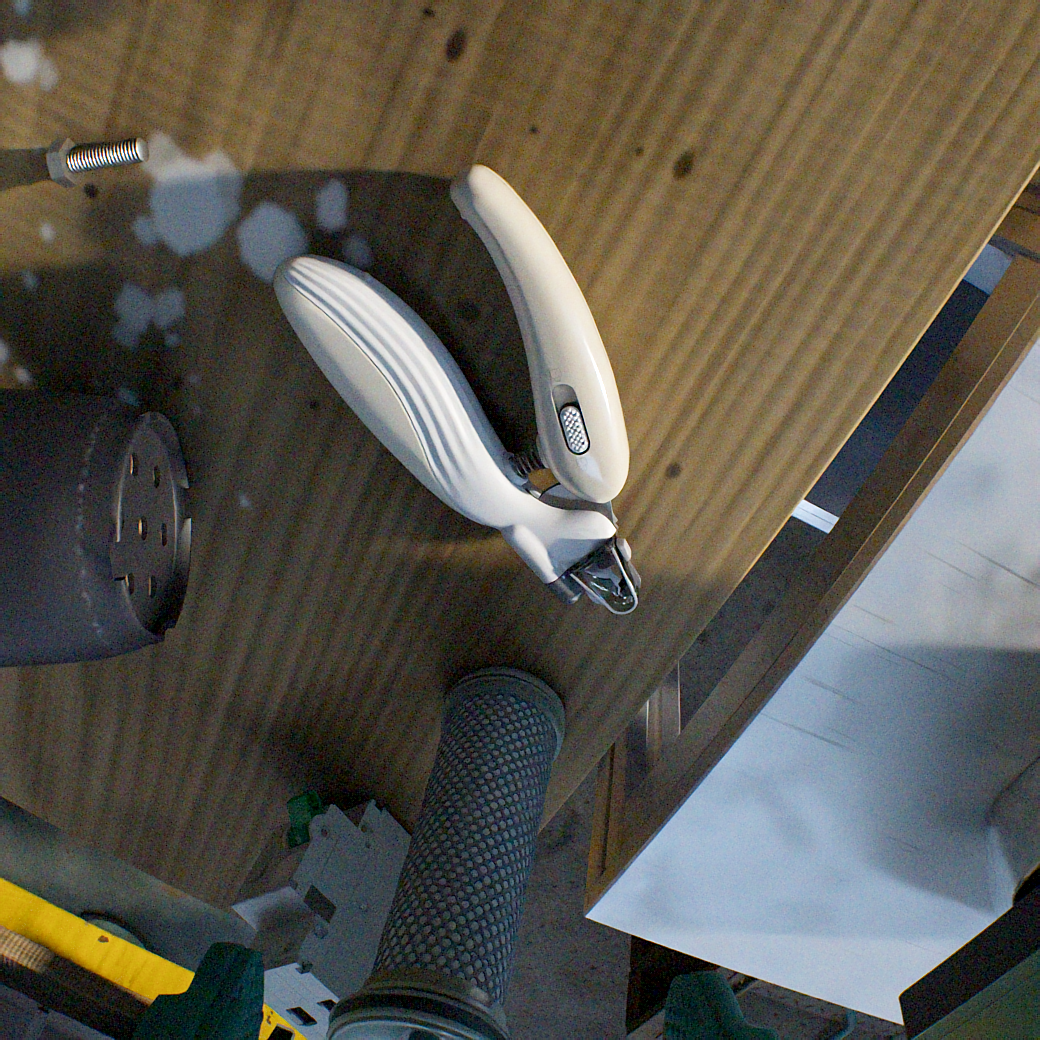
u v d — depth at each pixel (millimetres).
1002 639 311
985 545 293
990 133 197
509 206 208
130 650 246
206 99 224
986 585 301
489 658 304
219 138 229
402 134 222
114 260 252
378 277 243
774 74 200
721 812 377
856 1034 1307
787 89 201
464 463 243
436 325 247
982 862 371
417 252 238
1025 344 259
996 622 308
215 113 225
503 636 299
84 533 213
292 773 352
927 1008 328
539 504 253
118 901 1443
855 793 360
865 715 338
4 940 826
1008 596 301
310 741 341
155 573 263
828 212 214
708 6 195
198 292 253
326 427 269
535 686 301
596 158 218
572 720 313
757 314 231
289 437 273
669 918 420
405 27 208
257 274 247
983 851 367
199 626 320
